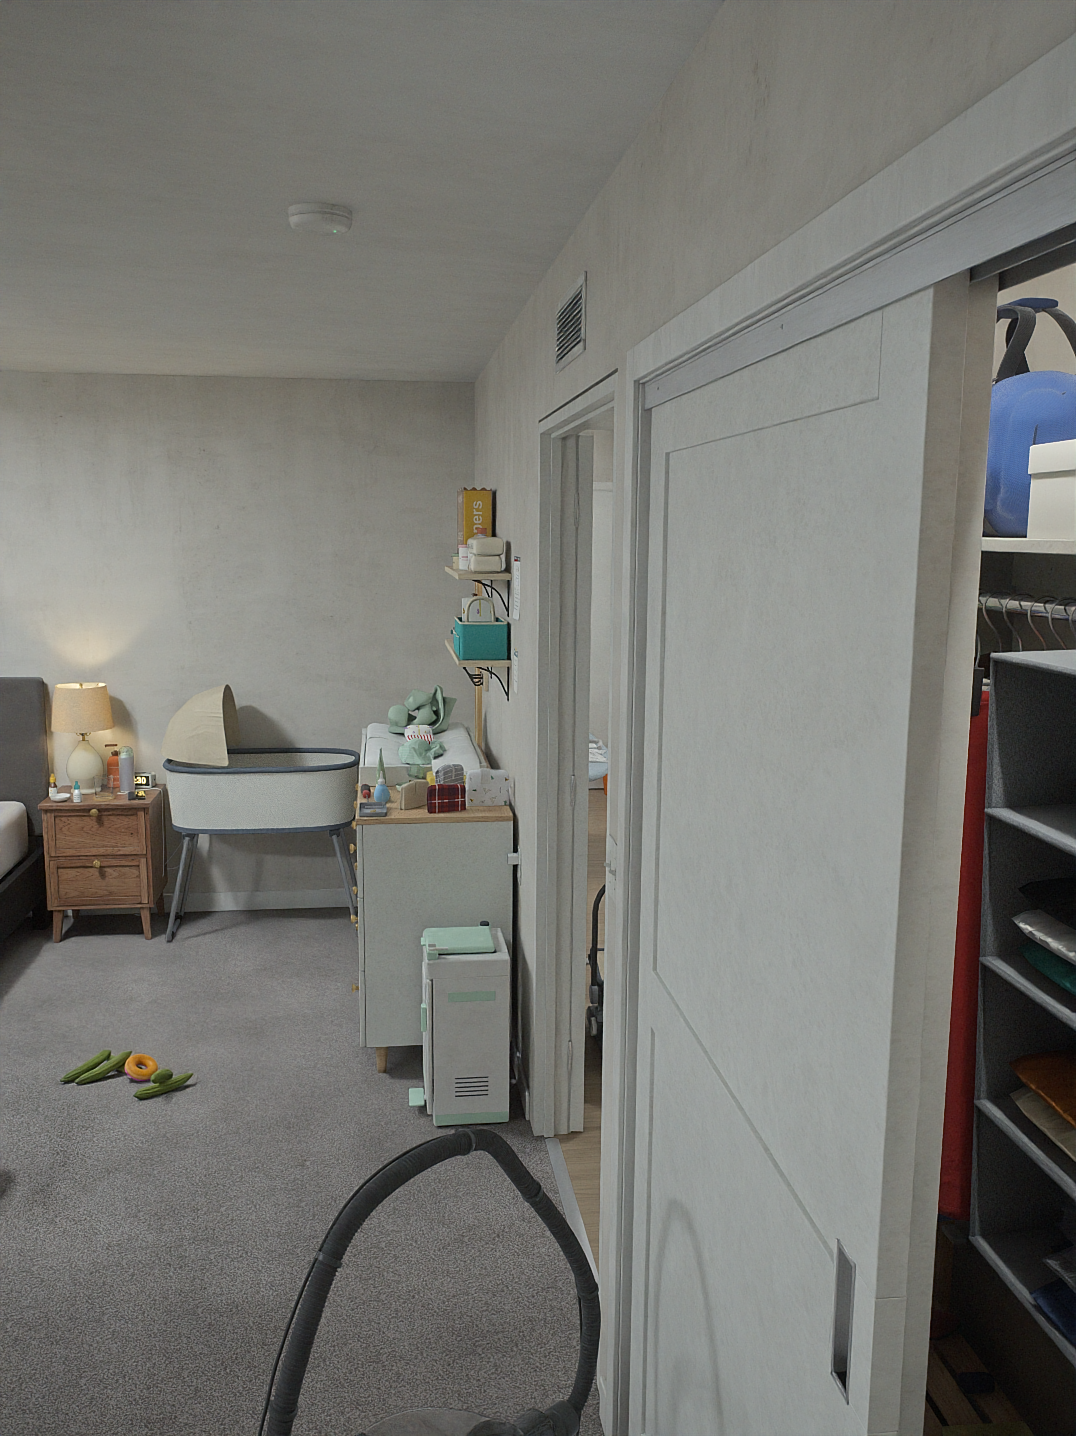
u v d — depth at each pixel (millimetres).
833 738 1223
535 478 3352
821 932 1263
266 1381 2535
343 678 5548
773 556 1402
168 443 5288
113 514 5305
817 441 1257
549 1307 2784
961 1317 2485
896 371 1045
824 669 1245
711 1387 1717
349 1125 3623
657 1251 2050
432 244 2789
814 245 1166
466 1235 3064
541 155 2118
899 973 1067
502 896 3889
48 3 1517
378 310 3643
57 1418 2425
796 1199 1338
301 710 5546
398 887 3840
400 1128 3607
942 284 976
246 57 1686
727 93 1487
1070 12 754
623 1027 2183
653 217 1891
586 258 2498
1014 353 1798
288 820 5134
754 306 1353
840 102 1127
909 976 1069
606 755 4933
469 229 2646
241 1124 3624
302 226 2482
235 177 2266
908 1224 1109
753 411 1445
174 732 5053
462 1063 3585
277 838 5626
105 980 4761
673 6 1511
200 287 3314
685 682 1815
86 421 5230
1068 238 844
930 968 1102
